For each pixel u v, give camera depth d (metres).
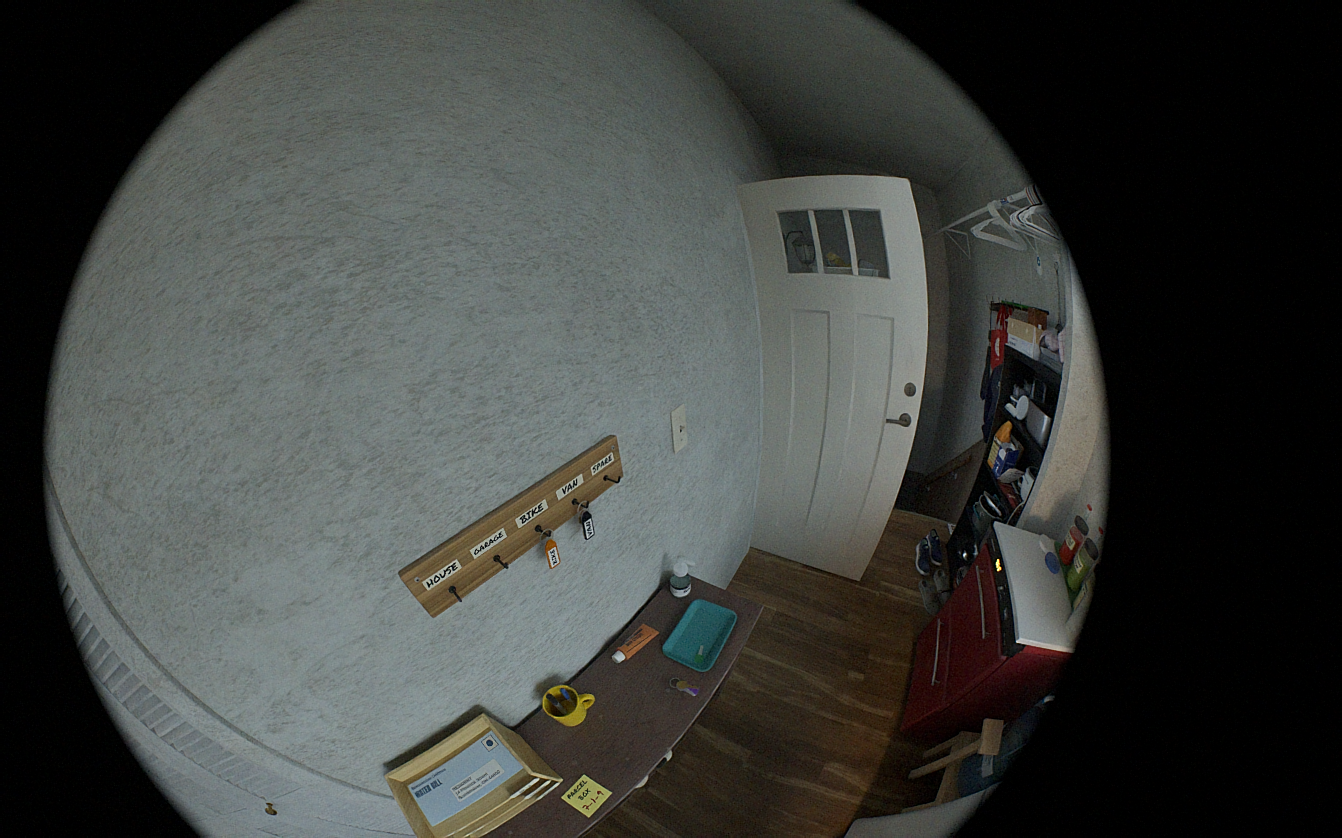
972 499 0.760
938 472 1.686
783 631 1.195
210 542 0.156
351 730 0.275
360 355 0.264
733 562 1.522
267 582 0.210
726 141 0.792
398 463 0.319
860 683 0.738
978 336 0.771
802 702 0.826
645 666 0.632
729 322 0.885
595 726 0.515
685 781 0.710
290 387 0.216
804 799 0.414
